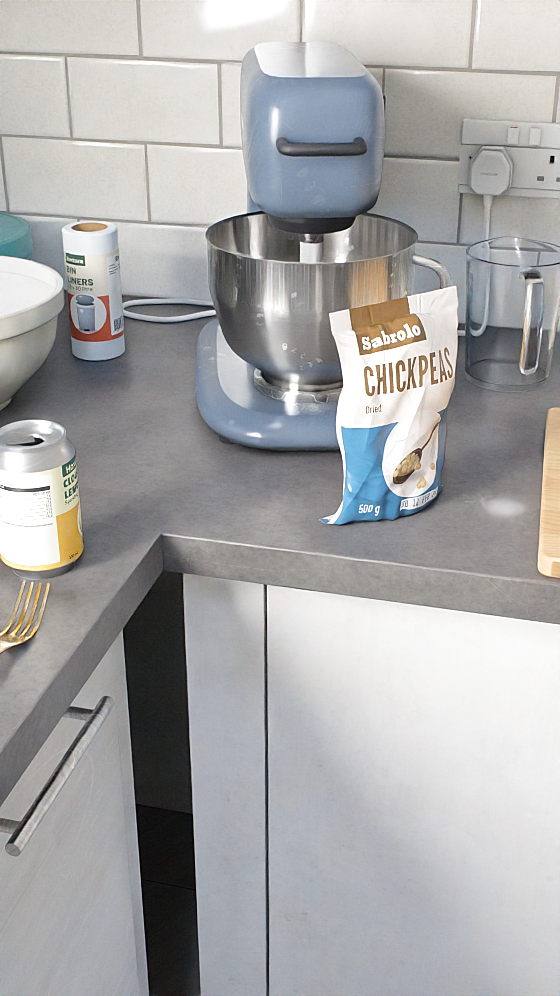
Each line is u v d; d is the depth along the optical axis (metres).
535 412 1.241
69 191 1.543
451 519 1.027
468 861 1.133
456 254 1.454
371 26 1.360
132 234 1.548
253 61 1.149
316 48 1.224
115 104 1.476
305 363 1.112
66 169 1.530
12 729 0.764
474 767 1.081
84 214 1.552
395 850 1.150
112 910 1.116
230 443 1.165
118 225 1.547
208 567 1.006
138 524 1.016
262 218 1.224
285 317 1.081
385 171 1.430
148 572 0.981
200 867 1.227
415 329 0.962
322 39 1.380
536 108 1.356
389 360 0.956
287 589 1.044
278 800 1.158
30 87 1.493
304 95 1.016
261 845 1.191
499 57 1.341
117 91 1.468
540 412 1.242
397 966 1.220
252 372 1.239
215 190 1.493
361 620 1.040
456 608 0.963
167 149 1.485
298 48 1.223
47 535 0.907
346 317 0.942
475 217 1.428
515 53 1.335
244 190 1.484
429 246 1.458
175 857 1.910
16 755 0.767
